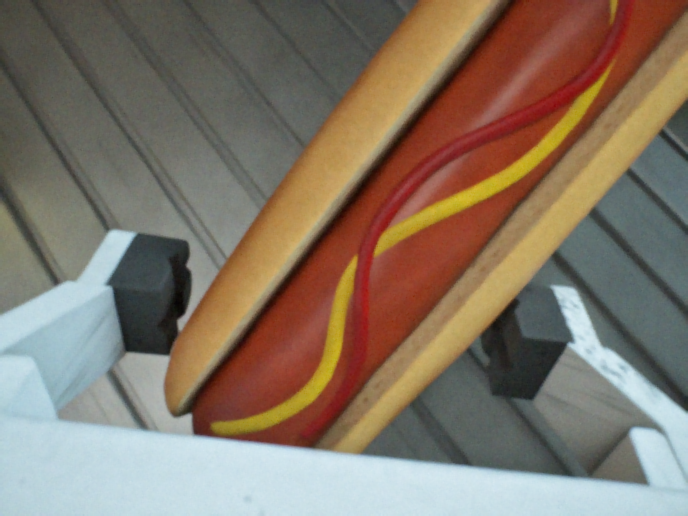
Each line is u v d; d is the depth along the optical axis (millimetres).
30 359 72
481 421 368
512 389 100
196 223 420
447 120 84
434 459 358
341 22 485
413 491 57
